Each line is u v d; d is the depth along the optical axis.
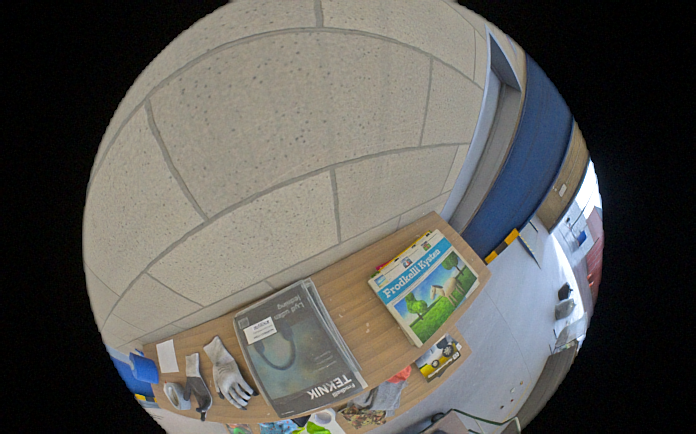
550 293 1.065
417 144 0.265
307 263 0.376
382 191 0.322
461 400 0.764
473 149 0.695
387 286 0.359
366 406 0.467
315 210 0.271
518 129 0.479
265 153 0.160
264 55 0.070
